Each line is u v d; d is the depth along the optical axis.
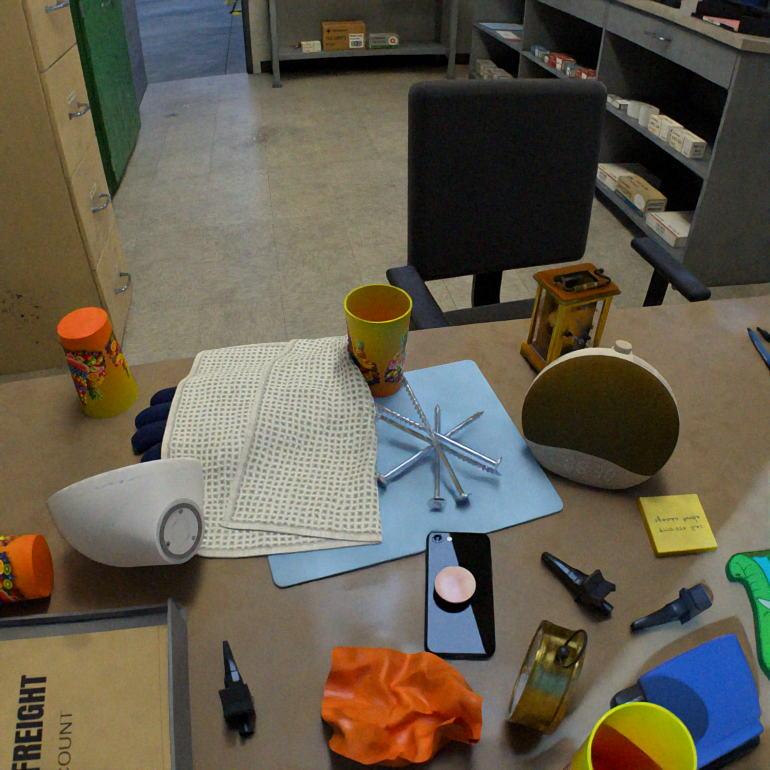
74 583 0.584
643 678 0.457
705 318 0.957
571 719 0.500
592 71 2.845
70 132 1.543
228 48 5.382
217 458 0.687
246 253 2.478
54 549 0.613
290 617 0.574
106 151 2.705
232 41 5.622
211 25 6.385
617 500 0.684
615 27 2.383
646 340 0.907
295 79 4.448
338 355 0.795
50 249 1.658
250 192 2.908
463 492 0.669
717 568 0.613
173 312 2.173
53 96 1.401
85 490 0.505
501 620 0.576
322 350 0.814
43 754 0.444
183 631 0.538
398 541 0.638
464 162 1.188
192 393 0.762
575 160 1.254
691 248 2.236
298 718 0.499
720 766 0.445
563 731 0.492
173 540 0.537
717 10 1.910
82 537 0.515
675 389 0.826
